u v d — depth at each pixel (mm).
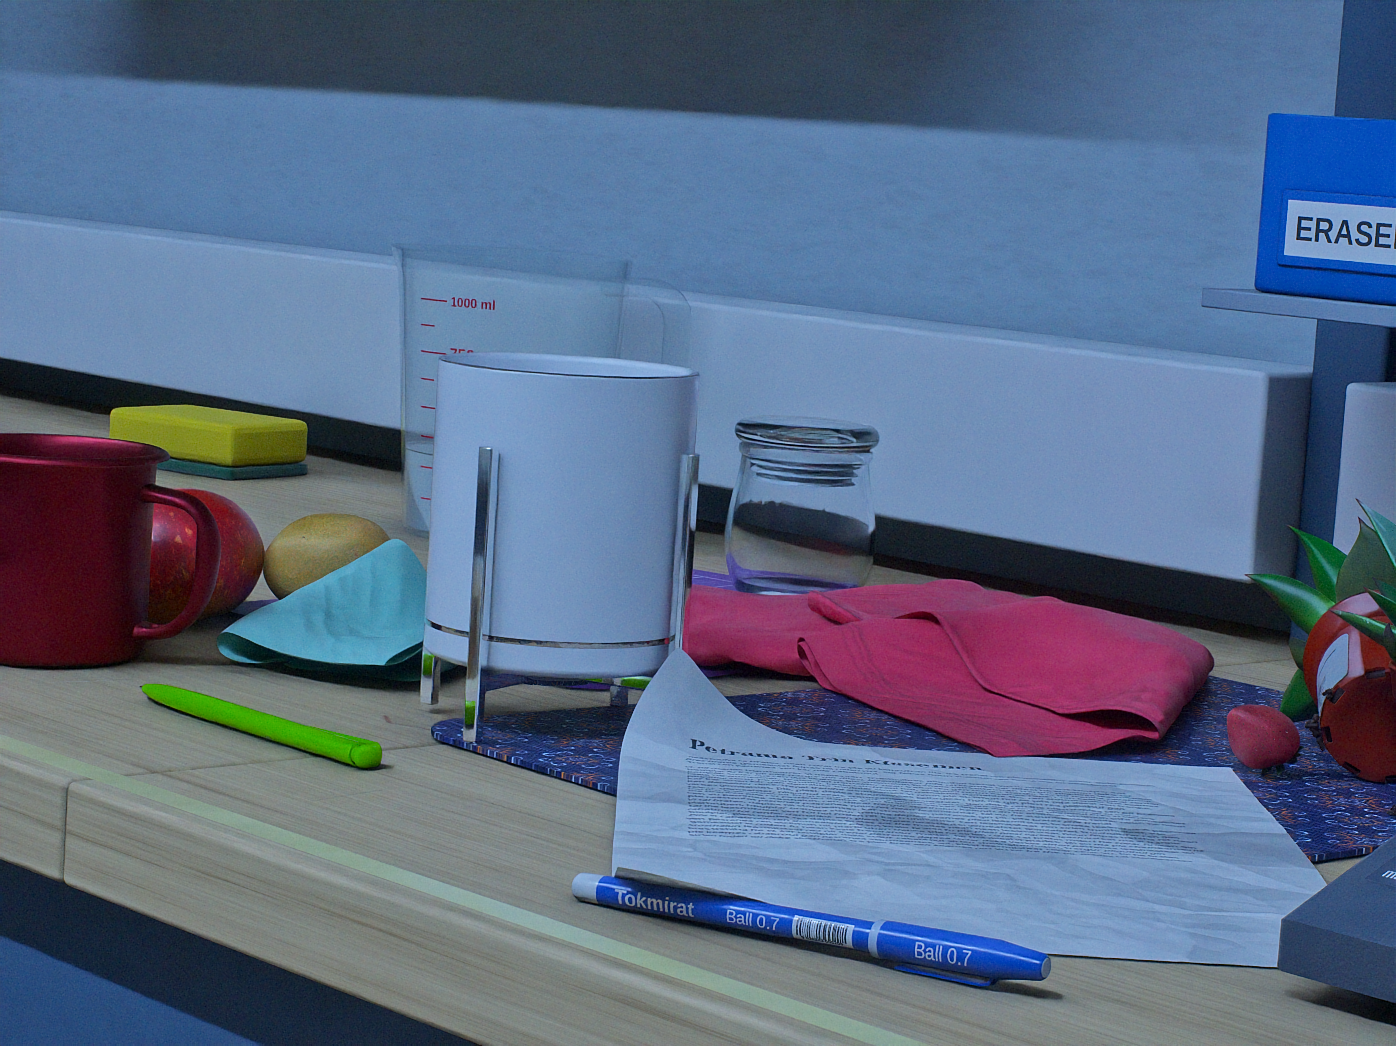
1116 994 874
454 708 1227
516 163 1976
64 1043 1116
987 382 1603
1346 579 1211
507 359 1211
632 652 1152
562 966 881
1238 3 1585
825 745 1181
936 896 963
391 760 1122
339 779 1085
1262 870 1022
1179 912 967
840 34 1778
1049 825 1067
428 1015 923
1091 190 1655
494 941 901
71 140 2326
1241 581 1497
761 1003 841
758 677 1340
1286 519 1505
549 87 1952
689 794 1078
